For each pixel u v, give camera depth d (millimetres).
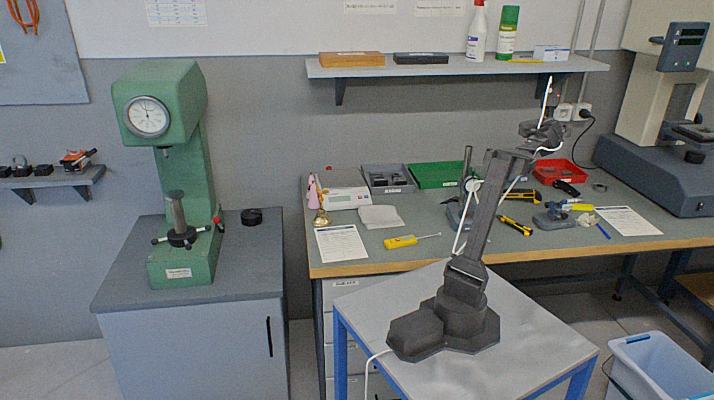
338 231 1610
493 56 1901
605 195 1885
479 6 1706
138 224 1933
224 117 1884
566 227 1643
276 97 1878
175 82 1298
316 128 1963
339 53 1723
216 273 1637
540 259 1540
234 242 1817
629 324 2429
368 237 1580
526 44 1931
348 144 2019
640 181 1874
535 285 2456
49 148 1837
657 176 1785
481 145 2118
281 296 1568
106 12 1649
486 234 1061
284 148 1983
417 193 1884
